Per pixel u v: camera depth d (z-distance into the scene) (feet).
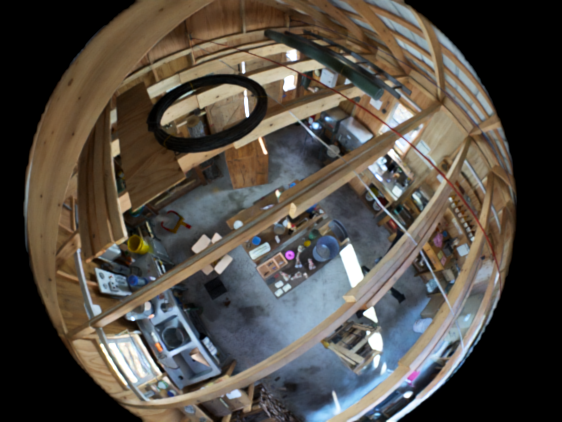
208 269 9.059
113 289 5.592
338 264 10.778
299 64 5.745
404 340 8.550
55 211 0.802
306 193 3.426
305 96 4.689
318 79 11.539
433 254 8.075
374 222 11.867
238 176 11.471
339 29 6.953
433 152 7.730
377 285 2.804
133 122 4.304
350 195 12.641
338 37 7.942
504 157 2.317
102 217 2.924
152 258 7.911
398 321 9.157
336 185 3.779
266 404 6.043
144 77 6.626
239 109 12.126
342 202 12.413
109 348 2.421
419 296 9.710
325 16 5.932
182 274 2.996
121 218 3.123
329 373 8.082
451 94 4.413
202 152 4.042
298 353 2.390
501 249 2.915
